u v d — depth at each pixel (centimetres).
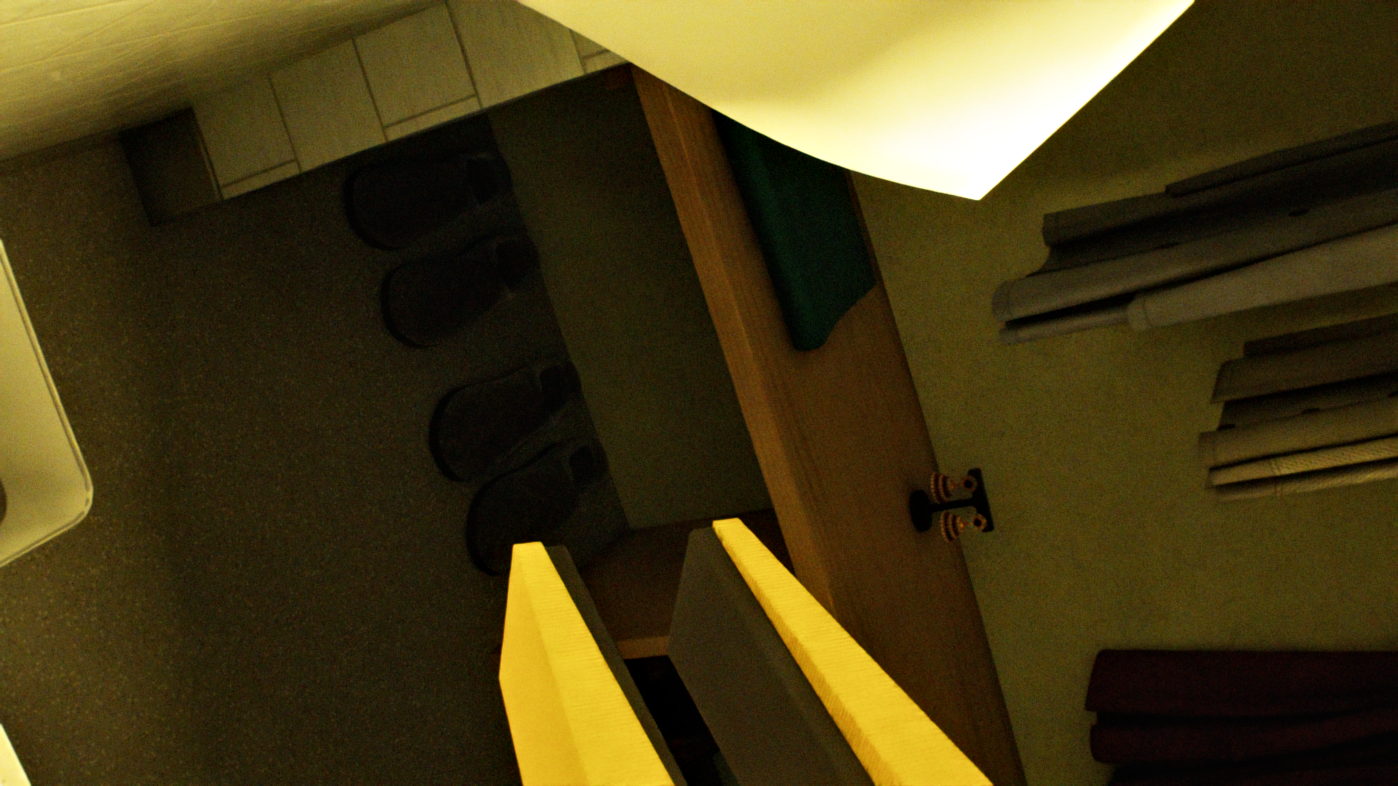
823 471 152.4
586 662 10.0
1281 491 116.9
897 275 177.4
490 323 184.6
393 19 117.2
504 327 187.1
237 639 137.9
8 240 122.3
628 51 21.4
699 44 21.5
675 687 196.8
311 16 94.0
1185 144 158.9
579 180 190.1
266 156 129.8
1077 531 178.6
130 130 126.9
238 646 137.8
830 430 155.9
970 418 179.5
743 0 21.4
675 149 139.2
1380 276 106.9
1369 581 165.6
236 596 138.9
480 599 172.4
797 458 147.5
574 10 21.4
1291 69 151.6
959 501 171.5
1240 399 144.1
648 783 9.0
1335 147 135.9
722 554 11.4
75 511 75.5
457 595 168.8
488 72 118.2
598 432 201.3
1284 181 134.1
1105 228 140.4
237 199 149.0
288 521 147.3
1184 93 157.1
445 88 120.3
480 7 116.6
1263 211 136.9
